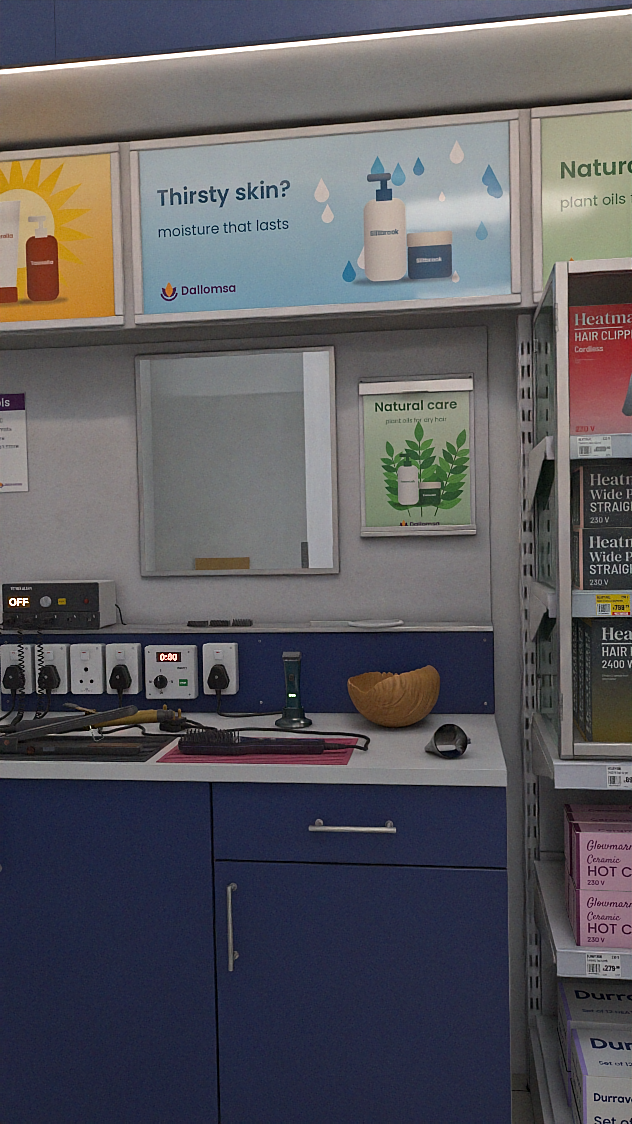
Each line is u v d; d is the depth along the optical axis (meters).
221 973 1.791
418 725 2.077
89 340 2.409
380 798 1.734
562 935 1.797
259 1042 1.785
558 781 1.717
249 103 2.055
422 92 2.021
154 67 1.888
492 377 2.271
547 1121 1.869
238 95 2.017
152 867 1.802
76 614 2.275
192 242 2.195
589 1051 1.748
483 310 2.121
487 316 2.267
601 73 1.955
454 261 2.113
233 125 2.165
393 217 2.128
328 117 2.133
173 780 1.779
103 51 1.812
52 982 1.840
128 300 2.226
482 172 2.096
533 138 2.069
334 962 1.759
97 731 2.071
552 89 2.021
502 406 2.271
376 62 1.887
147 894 1.805
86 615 2.272
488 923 1.716
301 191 2.154
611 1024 1.846
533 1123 2.136
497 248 2.098
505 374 2.267
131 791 1.801
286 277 2.167
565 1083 1.901
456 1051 1.733
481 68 1.922
